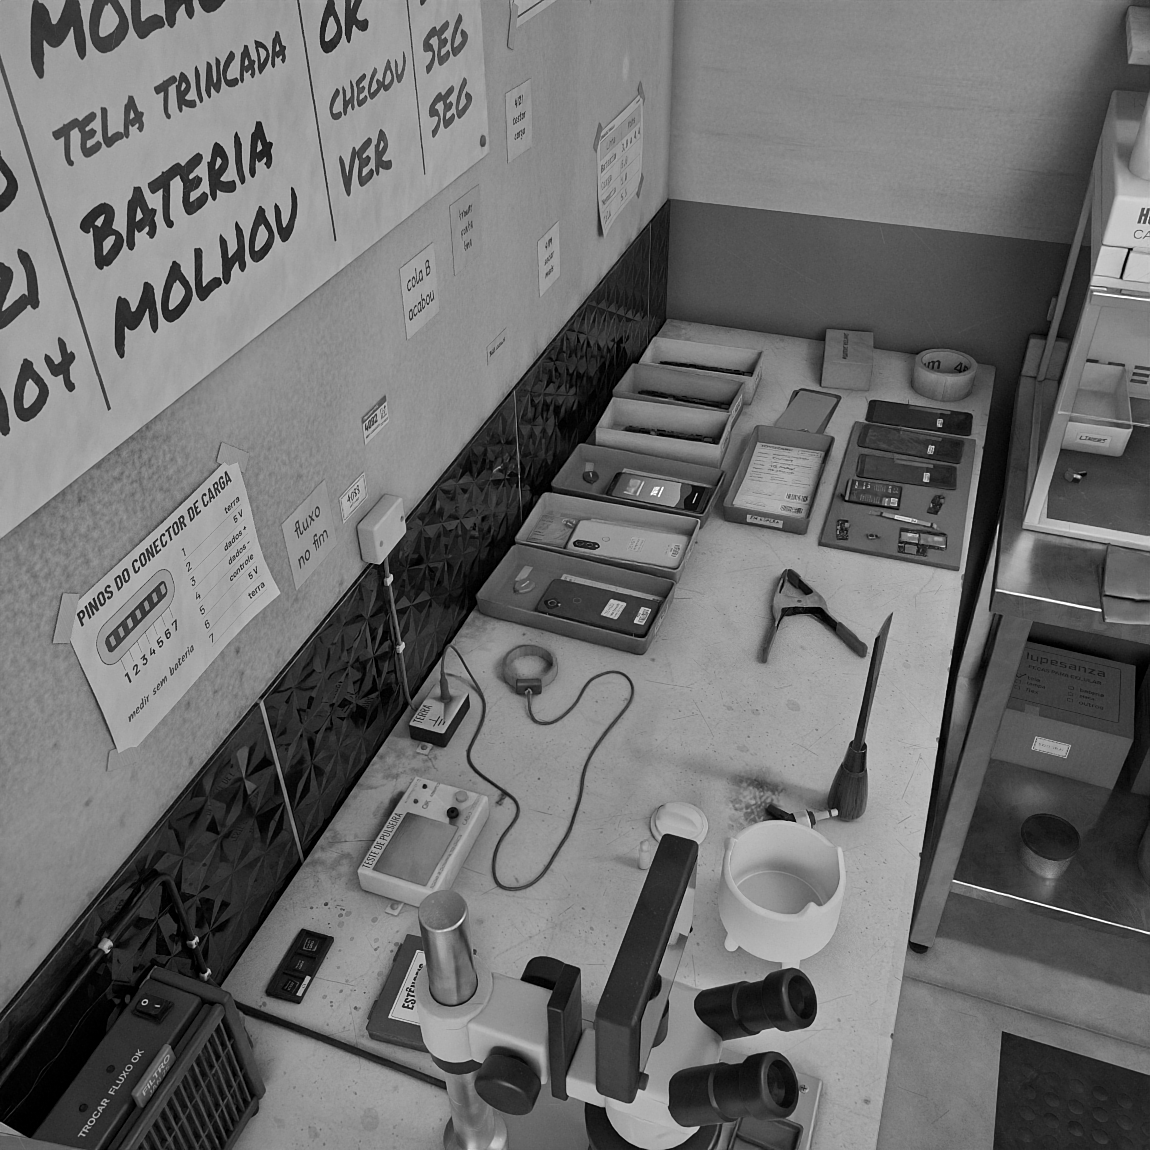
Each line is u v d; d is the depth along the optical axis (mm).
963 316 1933
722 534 1589
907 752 1263
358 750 1236
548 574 1518
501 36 1228
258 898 1091
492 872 1145
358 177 998
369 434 1125
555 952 1072
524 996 772
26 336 680
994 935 2044
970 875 1896
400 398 1175
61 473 730
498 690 1351
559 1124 932
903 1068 1852
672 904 661
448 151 1151
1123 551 1522
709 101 1868
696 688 1348
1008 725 2040
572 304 1626
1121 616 1428
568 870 1145
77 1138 780
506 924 1097
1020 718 2021
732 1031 714
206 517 895
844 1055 988
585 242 1625
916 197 1845
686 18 1805
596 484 1685
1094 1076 1834
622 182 1729
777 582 1503
